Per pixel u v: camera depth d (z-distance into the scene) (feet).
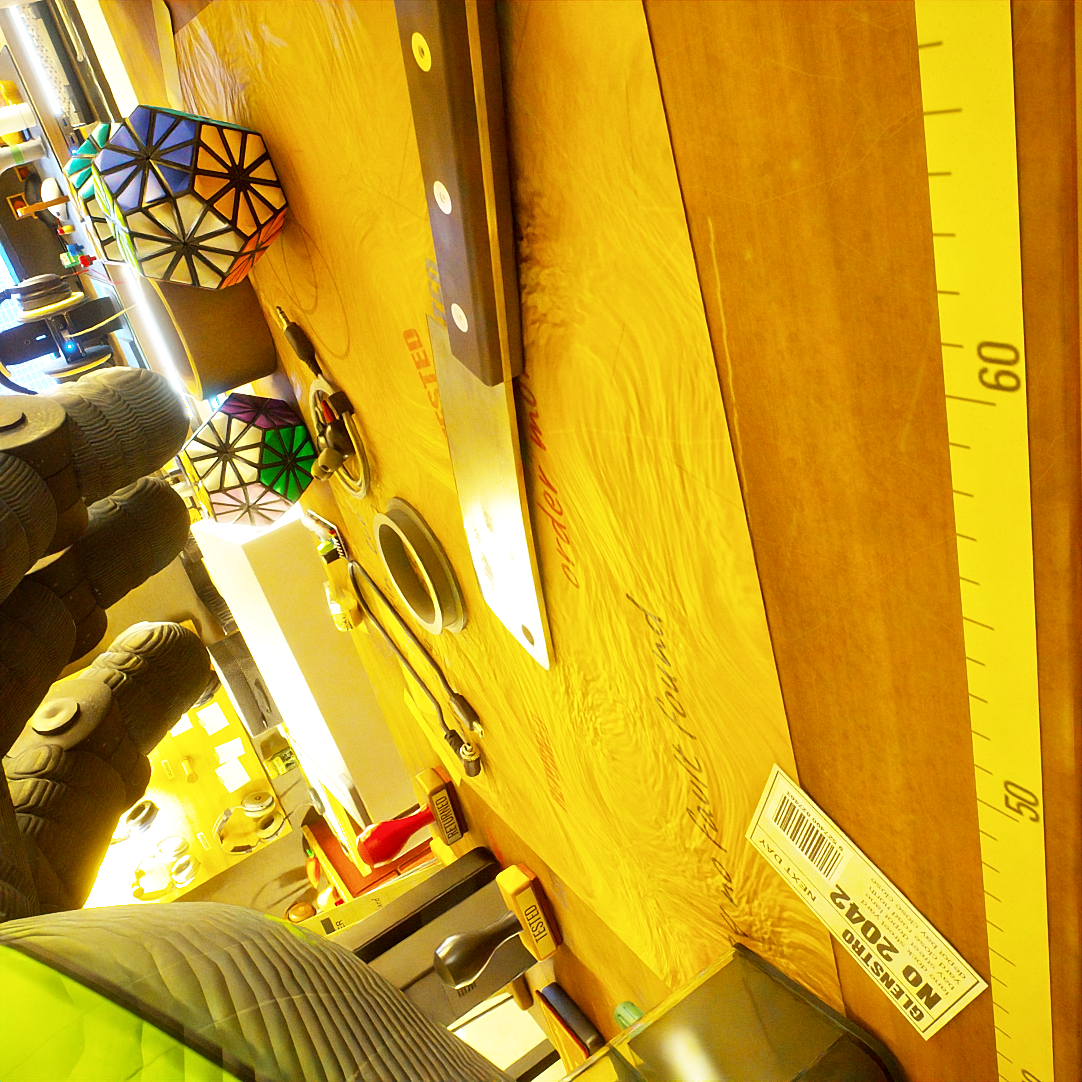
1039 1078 0.814
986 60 0.480
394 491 1.650
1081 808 0.649
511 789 1.851
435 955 1.949
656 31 0.663
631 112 0.718
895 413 0.631
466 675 1.770
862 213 0.584
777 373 0.710
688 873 1.276
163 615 9.340
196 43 1.503
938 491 0.629
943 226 0.541
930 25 0.497
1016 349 0.536
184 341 1.815
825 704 0.843
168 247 1.388
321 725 4.084
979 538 0.616
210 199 1.351
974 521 0.613
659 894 1.406
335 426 1.695
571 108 0.777
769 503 0.786
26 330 6.577
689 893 1.304
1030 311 0.520
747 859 1.106
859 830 0.885
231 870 10.405
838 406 0.672
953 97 0.503
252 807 9.915
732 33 0.609
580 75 0.750
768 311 0.690
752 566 0.842
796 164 0.611
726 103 0.638
